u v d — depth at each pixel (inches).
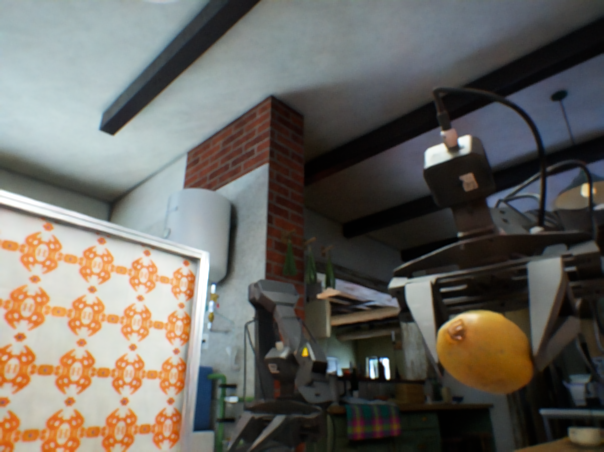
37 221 45.31
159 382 50.87
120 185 144.68
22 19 81.67
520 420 174.13
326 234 166.05
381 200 155.47
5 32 84.57
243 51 89.00
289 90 100.19
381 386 147.06
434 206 148.39
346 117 109.76
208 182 110.86
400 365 492.59
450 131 12.76
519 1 77.92
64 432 42.09
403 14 80.48
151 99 95.04
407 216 155.61
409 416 134.71
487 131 115.52
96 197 153.27
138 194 142.64
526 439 172.74
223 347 85.95
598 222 20.60
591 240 11.57
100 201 154.40
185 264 58.12
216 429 80.29
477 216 13.49
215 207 88.76
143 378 49.52
